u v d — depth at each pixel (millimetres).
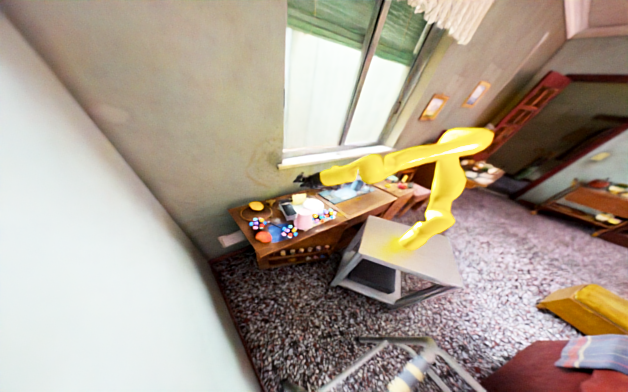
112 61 453
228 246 1349
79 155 337
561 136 3368
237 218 930
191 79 558
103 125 526
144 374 217
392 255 853
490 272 1599
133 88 506
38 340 136
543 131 3503
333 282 1245
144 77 502
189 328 408
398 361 984
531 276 1607
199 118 646
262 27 561
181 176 764
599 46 1962
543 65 2274
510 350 1085
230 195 992
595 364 686
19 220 169
